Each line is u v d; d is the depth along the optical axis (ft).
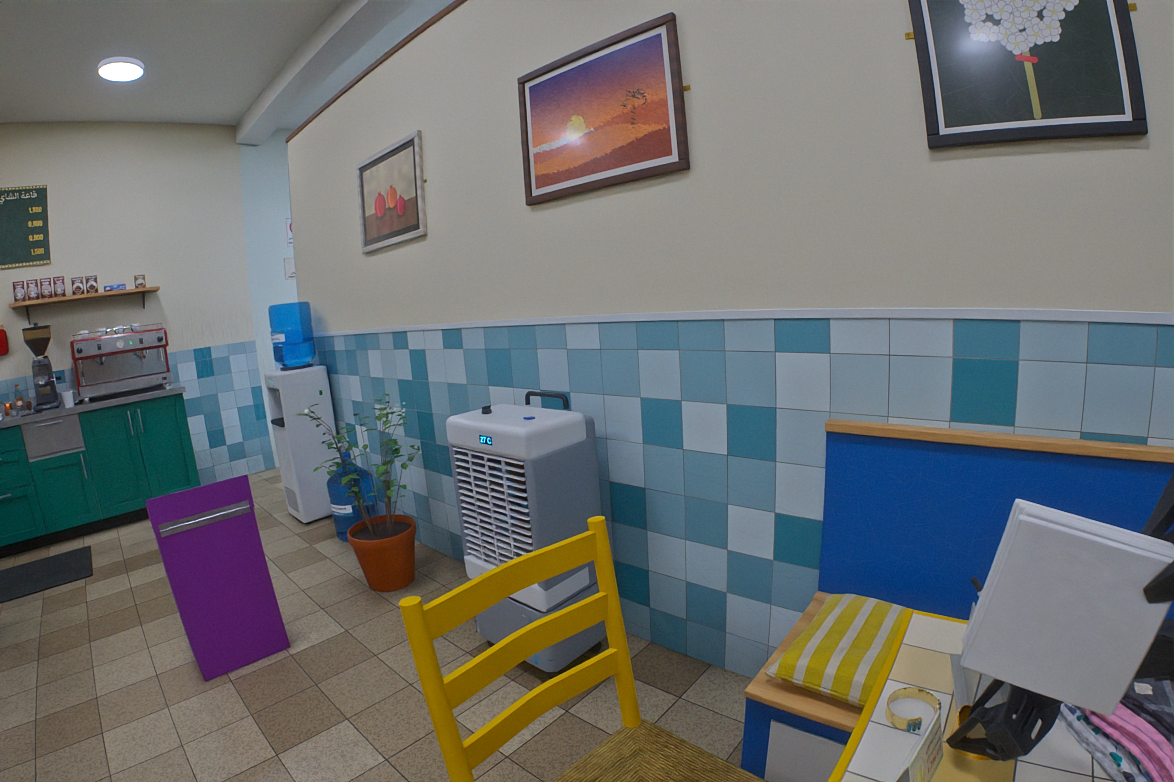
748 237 4.558
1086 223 2.829
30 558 8.307
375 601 7.398
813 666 3.235
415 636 2.133
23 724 4.024
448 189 7.135
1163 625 0.986
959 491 3.651
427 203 7.506
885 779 1.445
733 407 4.967
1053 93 2.741
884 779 1.446
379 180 8.217
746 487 5.016
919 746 1.358
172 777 3.844
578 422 5.399
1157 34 2.179
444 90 6.860
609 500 6.199
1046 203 2.984
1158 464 2.653
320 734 4.695
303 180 10.362
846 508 4.291
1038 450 3.187
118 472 10.123
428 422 8.448
